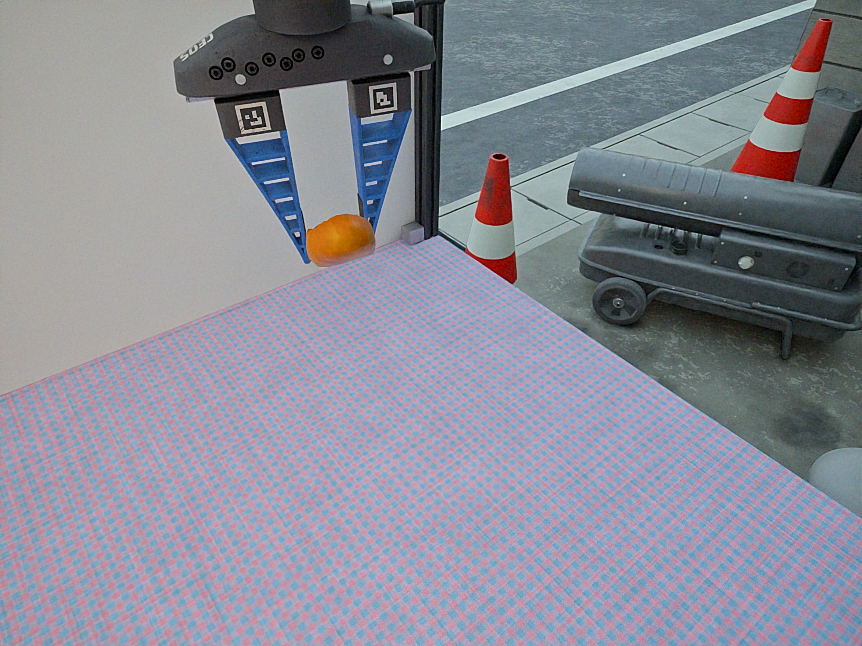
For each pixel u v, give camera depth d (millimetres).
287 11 328
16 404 732
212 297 854
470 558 588
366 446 689
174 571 575
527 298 907
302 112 795
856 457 885
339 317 865
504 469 668
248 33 339
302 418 720
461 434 705
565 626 541
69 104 630
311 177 854
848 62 2911
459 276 947
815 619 552
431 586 566
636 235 2018
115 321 782
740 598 564
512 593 562
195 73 342
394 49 369
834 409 1786
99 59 626
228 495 638
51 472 658
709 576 579
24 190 644
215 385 759
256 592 560
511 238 1554
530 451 687
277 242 875
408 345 822
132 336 808
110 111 656
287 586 564
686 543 604
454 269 962
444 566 581
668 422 724
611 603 557
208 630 534
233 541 598
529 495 643
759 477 667
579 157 1981
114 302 768
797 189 1792
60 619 541
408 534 606
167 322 830
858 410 1785
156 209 740
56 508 625
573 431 711
